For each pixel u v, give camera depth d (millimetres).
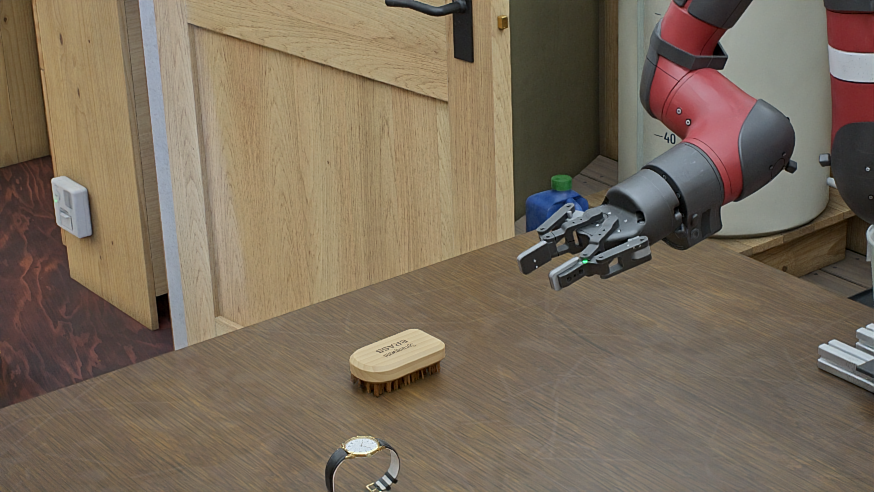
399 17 3048
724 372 2321
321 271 3446
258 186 3512
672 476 2095
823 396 2254
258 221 3547
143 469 2155
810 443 2151
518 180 4736
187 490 2107
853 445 2143
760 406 2237
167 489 2111
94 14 4046
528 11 4625
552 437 2187
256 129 3462
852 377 2277
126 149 4100
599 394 2281
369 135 3220
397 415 2251
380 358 2304
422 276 2622
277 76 3364
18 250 4711
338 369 2369
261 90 3413
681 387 2289
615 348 2393
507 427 2214
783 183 4163
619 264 1937
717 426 2196
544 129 4817
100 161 4225
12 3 5136
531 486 2087
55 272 4575
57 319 4326
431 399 2285
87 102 4195
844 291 4306
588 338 2423
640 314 2483
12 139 5258
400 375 2298
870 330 2354
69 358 4137
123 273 4289
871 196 1942
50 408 2301
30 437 2235
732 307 2492
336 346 2429
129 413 2281
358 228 3323
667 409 2239
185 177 3662
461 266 2648
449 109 3025
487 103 2954
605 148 5156
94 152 4238
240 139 3509
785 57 4045
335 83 3246
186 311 3810
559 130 4896
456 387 2312
